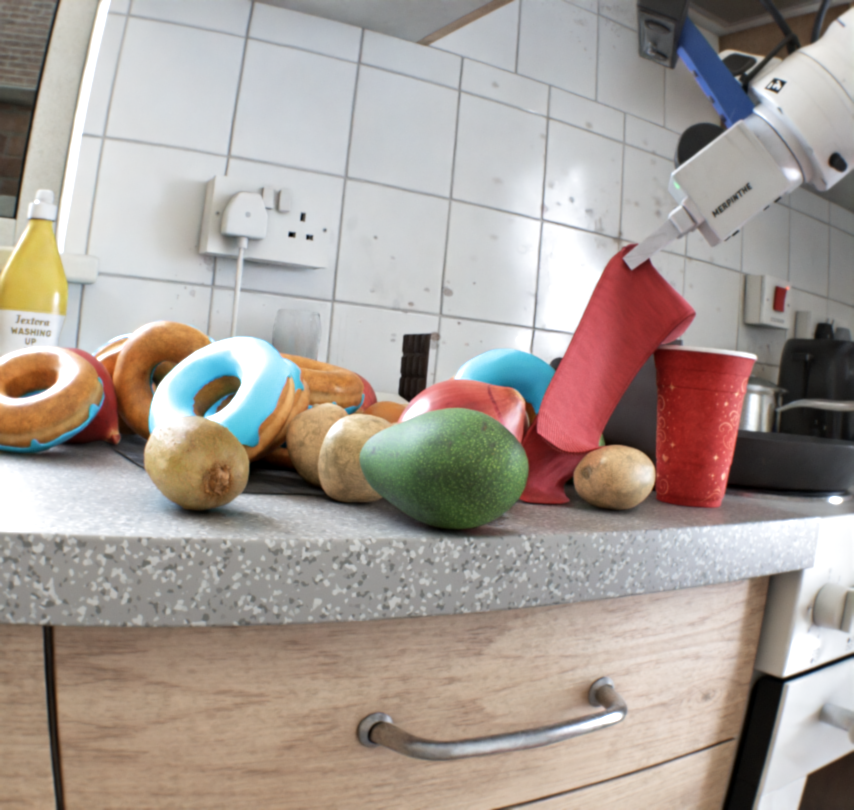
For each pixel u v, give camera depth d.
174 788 0.366
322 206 0.965
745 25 1.292
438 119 1.083
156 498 0.413
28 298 0.754
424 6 0.938
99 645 0.347
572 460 0.564
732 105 0.514
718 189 0.498
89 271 0.846
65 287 0.784
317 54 0.994
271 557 0.348
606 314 0.550
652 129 1.282
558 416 0.535
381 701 0.422
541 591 0.421
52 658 0.343
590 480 0.514
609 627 0.500
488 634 0.453
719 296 1.376
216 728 0.377
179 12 0.899
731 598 0.561
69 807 0.338
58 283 0.775
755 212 0.494
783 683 0.583
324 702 0.405
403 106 1.056
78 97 0.983
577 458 0.566
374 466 0.415
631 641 0.511
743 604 0.570
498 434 0.391
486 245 1.131
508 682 0.463
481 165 1.120
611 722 0.450
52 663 0.344
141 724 0.357
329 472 0.456
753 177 0.491
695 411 0.562
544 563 0.421
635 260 0.543
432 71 1.075
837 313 1.580
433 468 0.387
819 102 0.468
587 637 0.491
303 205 0.953
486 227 1.129
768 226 1.444
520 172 1.153
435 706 0.439
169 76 0.901
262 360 0.506
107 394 0.596
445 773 0.445
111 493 0.410
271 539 0.349
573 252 1.207
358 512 0.440
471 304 1.123
